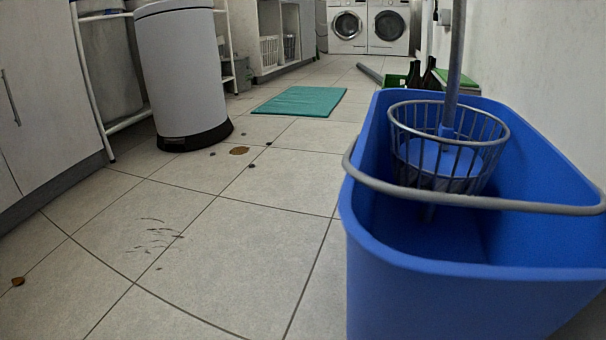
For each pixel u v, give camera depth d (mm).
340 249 465
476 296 132
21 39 420
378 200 564
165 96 801
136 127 1209
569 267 170
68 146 631
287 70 2341
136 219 554
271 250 471
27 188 499
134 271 413
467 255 395
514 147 349
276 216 561
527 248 261
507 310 131
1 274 332
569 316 117
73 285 360
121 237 495
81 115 665
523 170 311
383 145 546
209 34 816
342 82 1805
